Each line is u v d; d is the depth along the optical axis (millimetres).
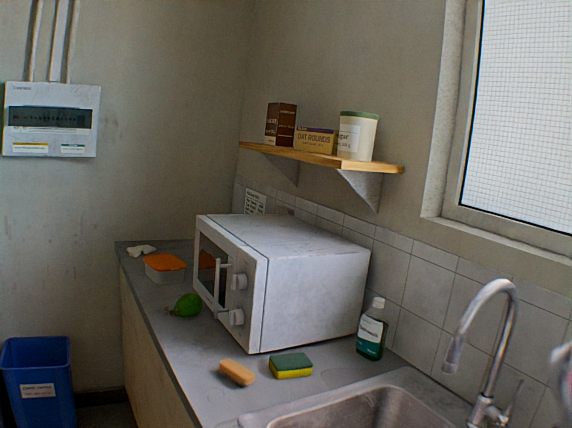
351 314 1139
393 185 1116
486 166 970
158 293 1305
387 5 1105
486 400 751
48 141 1469
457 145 1022
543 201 836
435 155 1013
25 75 1422
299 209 1516
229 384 874
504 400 787
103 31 1548
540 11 801
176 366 912
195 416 756
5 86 1327
